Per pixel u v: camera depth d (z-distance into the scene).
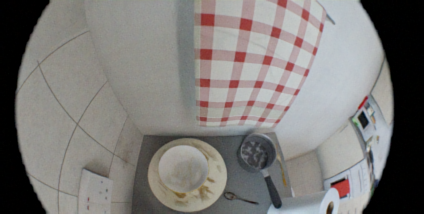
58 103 0.070
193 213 0.243
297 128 0.465
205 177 0.268
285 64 0.147
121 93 0.259
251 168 0.305
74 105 0.112
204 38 0.124
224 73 0.165
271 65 0.154
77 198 0.056
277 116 0.239
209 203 0.249
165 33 0.162
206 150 0.376
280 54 0.136
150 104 0.298
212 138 0.439
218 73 0.165
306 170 0.988
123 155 0.276
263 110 0.233
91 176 0.111
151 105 0.301
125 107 0.303
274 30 0.109
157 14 0.132
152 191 0.260
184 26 0.156
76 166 0.092
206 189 0.289
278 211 0.181
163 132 0.419
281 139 0.550
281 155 0.375
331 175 0.628
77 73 0.111
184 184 0.284
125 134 0.304
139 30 0.148
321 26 0.074
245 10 0.093
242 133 0.444
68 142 0.088
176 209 0.229
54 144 0.051
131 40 0.159
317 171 0.919
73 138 0.103
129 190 0.254
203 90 0.191
